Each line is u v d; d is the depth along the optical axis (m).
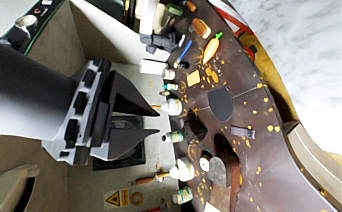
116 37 0.601
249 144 0.261
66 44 0.427
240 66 0.307
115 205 0.428
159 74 0.845
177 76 0.680
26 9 0.794
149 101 0.766
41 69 0.057
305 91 0.149
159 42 0.548
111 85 0.076
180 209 0.506
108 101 0.070
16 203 0.150
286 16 0.174
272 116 0.215
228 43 0.348
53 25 0.309
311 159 0.265
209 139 0.407
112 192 0.454
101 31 0.549
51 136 0.059
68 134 0.055
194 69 0.525
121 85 0.084
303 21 0.152
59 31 0.355
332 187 0.226
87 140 0.052
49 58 0.316
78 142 0.051
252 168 0.238
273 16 0.198
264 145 0.222
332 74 0.128
